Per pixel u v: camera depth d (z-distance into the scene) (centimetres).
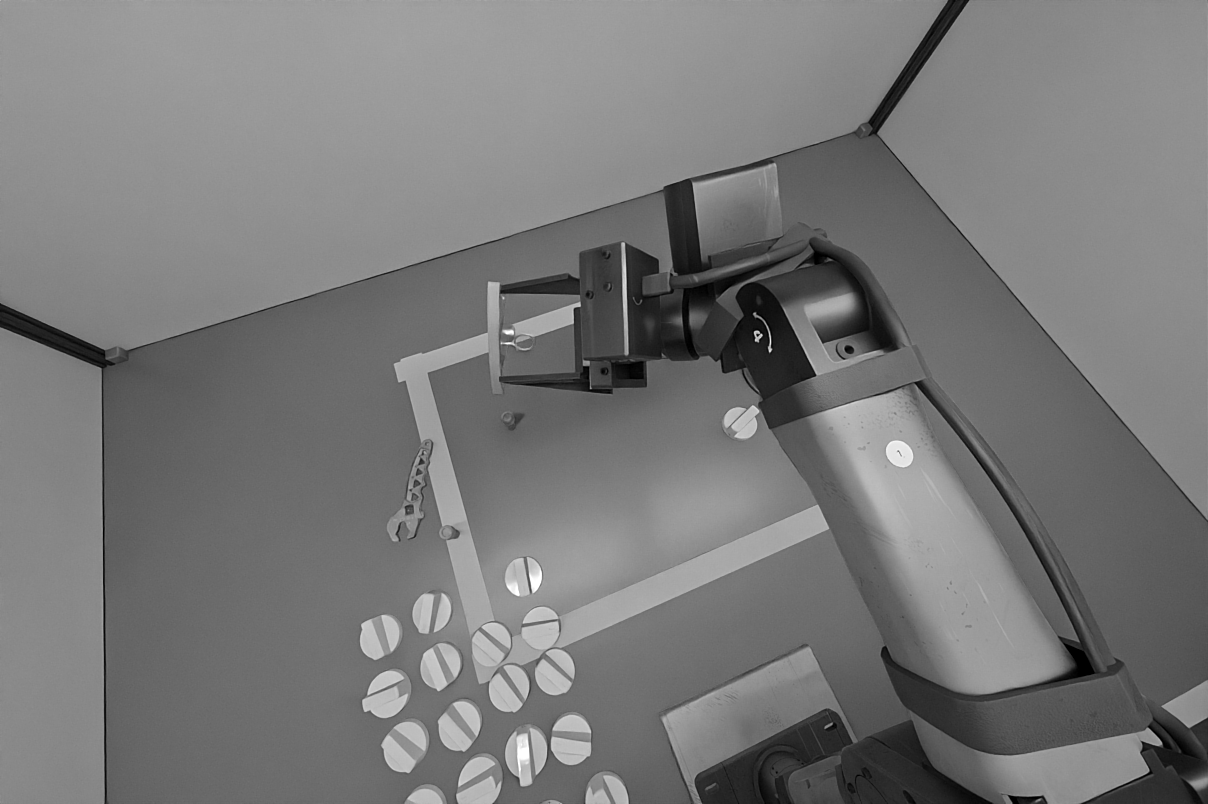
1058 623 58.0
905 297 75.6
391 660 56.0
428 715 53.9
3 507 51.2
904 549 18.8
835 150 87.5
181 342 71.6
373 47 47.1
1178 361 60.0
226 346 71.4
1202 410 59.5
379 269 75.3
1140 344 63.0
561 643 56.8
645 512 62.6
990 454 18.8
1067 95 61.4
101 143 45.9
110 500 62.7
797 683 54.4
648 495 63.5
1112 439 66.9
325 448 65.6
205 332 72.3
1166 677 55.9
